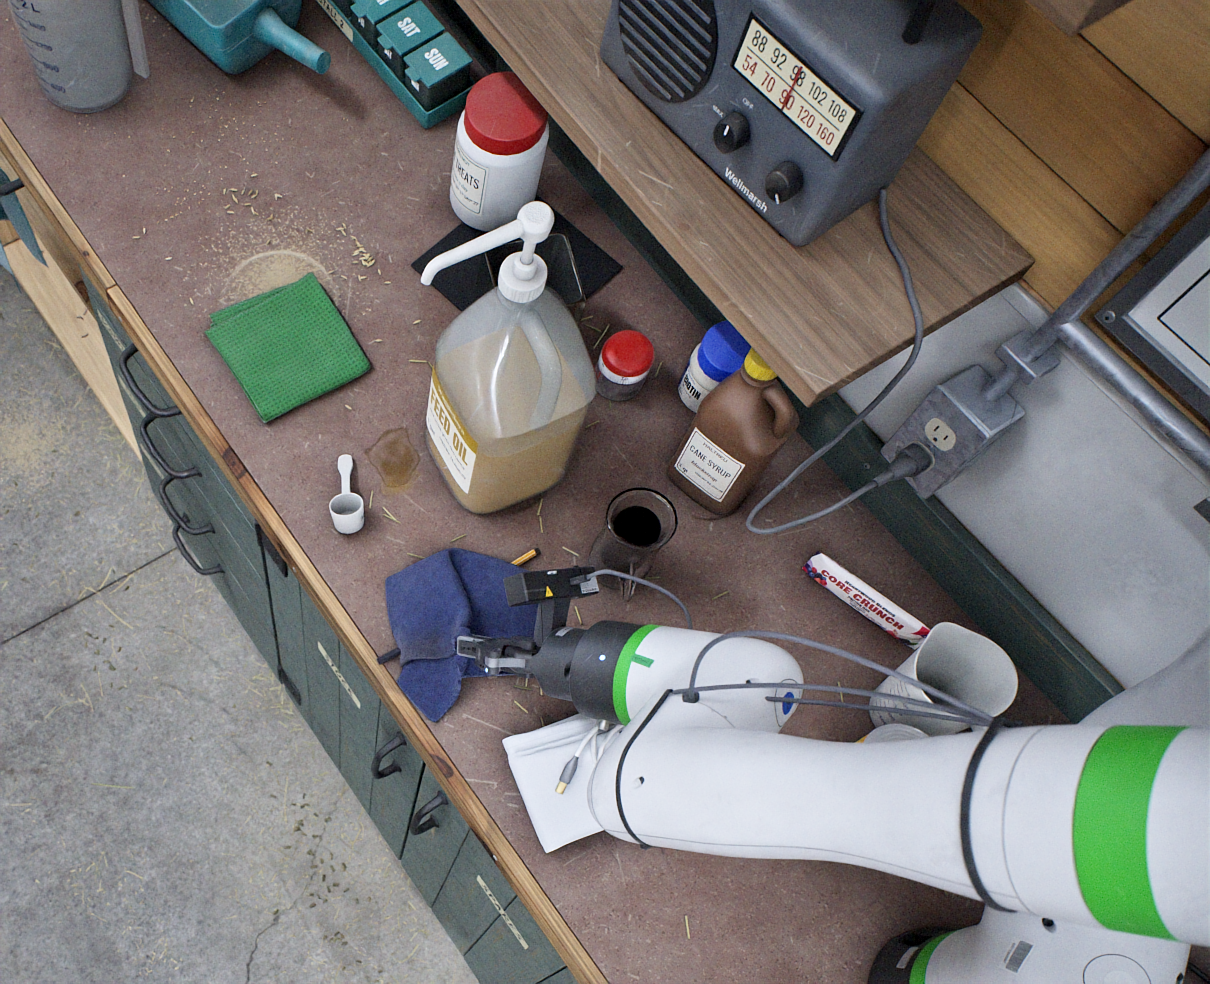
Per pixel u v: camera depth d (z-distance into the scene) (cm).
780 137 97.1
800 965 117.9
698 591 131.6
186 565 232.2
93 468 239.5
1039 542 118.7
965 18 90.2
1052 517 115.8
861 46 89.6
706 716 95.0
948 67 90.8
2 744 219.6
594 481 136.4
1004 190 102.9
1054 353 106.4
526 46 111.6
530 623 129.8
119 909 209.3
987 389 111.1
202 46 152.2
